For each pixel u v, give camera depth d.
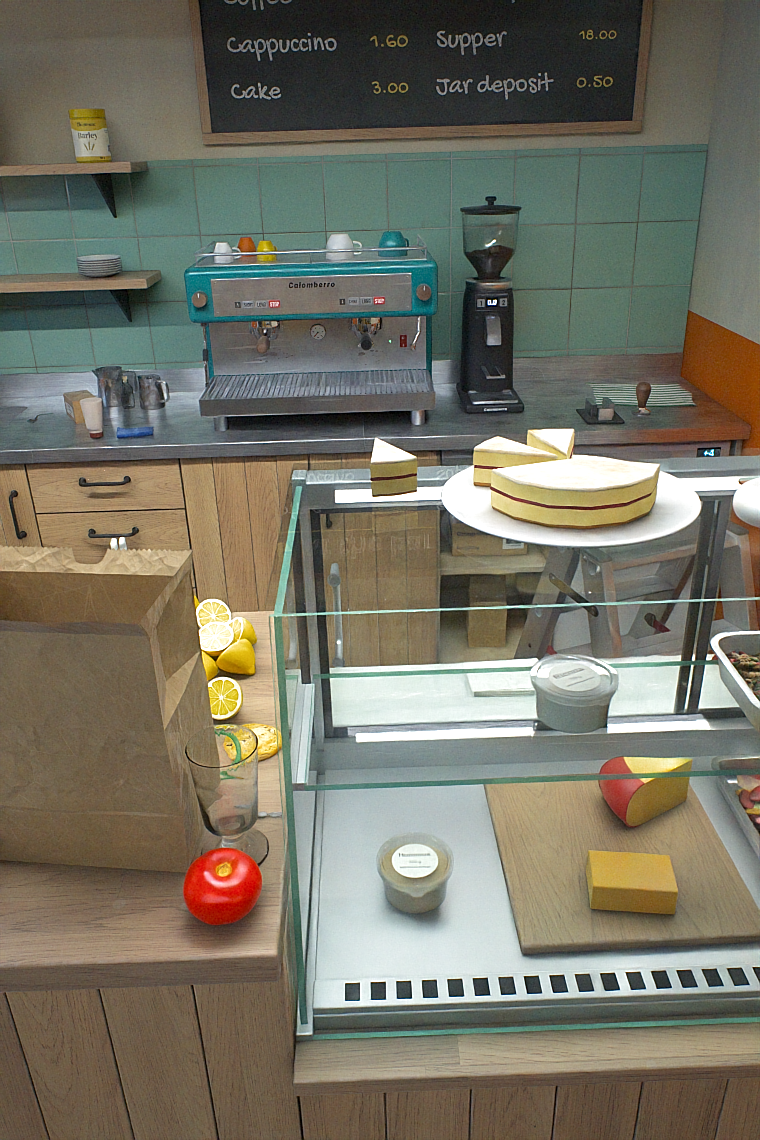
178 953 0.881
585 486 0.933
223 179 2.747
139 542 2.634
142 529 2.616
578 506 0.940
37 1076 0.992
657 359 3.017
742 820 1.226
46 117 2.670
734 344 2.602
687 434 2.506
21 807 0.964
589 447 2.570
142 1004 0.945
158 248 2.830
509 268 2.882
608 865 1.134
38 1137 1.039
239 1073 0.998
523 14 2.565
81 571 0.983
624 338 2.989
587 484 0.938
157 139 2.703
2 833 0.985
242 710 1.261
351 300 2.443
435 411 2.723
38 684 0.890
